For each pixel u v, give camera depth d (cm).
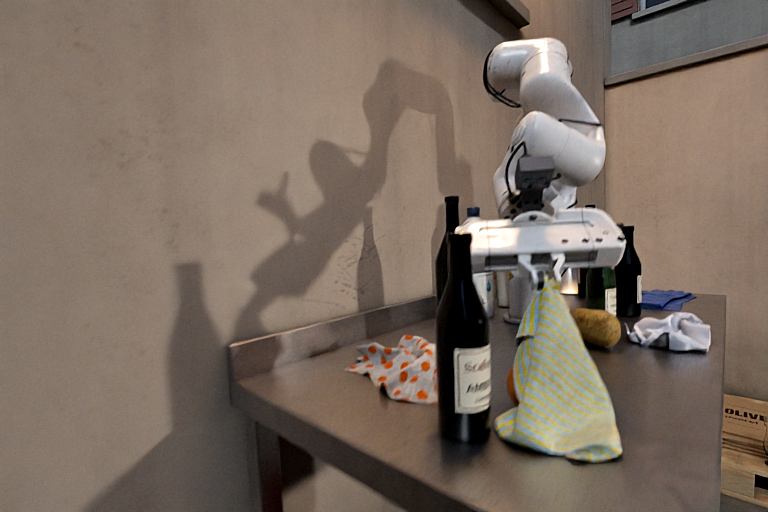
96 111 48.1
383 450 39.5
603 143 56.1
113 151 49.5
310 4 72.2
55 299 45.4
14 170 42.6
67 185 46.1
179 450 56.0
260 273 65.4
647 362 61.7
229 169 61.1
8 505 42.5
